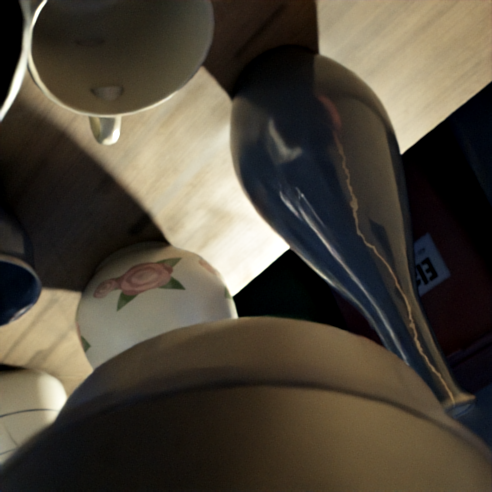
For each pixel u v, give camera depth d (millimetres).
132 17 277
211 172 432
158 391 62
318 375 64
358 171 320
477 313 1488
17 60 80
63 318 527
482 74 440
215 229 498
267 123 325
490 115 1461
